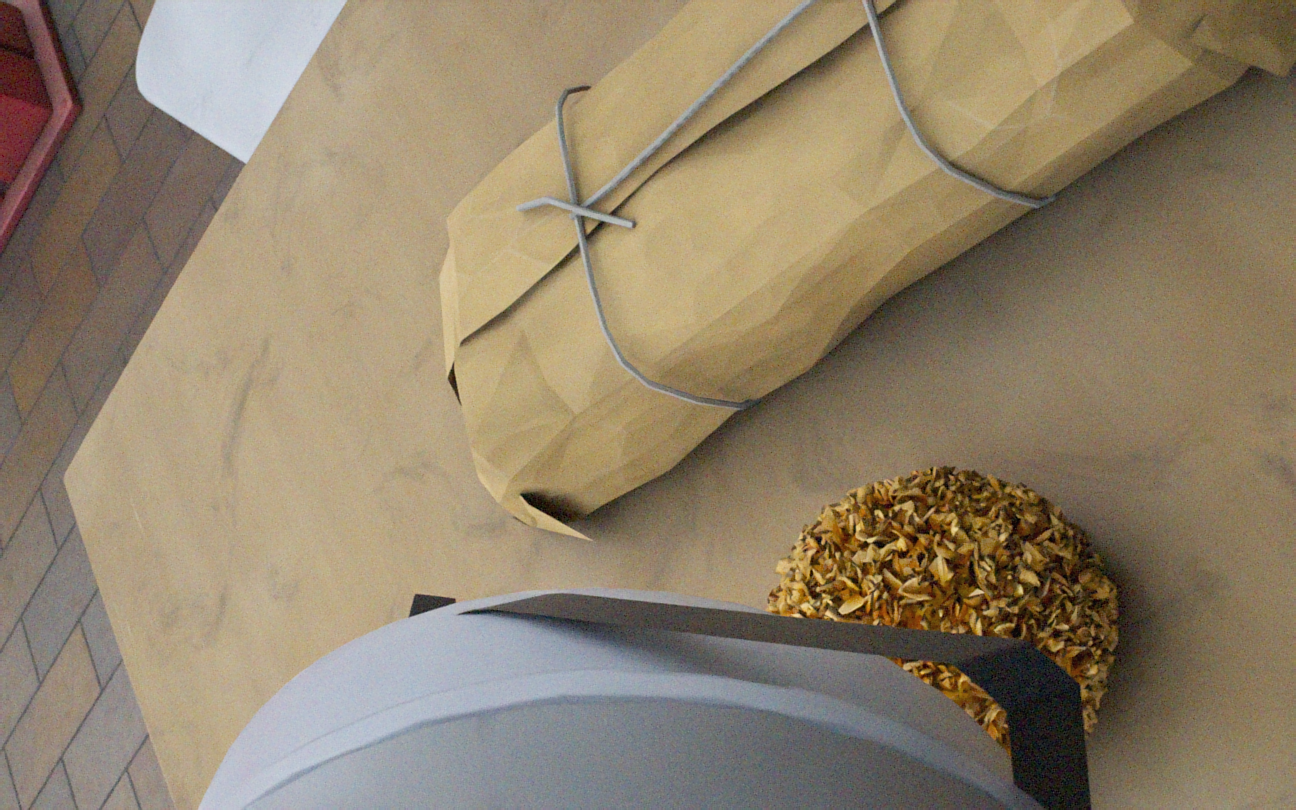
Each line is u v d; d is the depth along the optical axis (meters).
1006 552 0.507
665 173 0.608
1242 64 0.536
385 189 0.854
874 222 0.570
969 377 0.606
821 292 0.594
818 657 0.158
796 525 0.645
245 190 0.941
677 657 0.151
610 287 0.621
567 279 0.634
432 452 0.792
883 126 0.555
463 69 0.831
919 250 0.579
